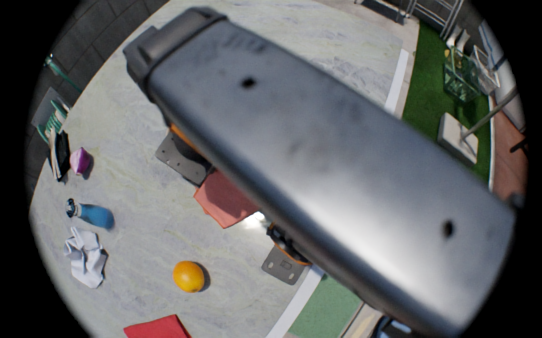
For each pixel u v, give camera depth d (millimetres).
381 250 59
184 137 188
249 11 681
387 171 69
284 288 422
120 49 659
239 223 466
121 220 463
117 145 527
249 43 98
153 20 703
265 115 83
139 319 383
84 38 711
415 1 1695
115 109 565
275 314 403
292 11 677
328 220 66
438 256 53
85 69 834
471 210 55
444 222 60
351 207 66
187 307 404
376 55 611
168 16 702
